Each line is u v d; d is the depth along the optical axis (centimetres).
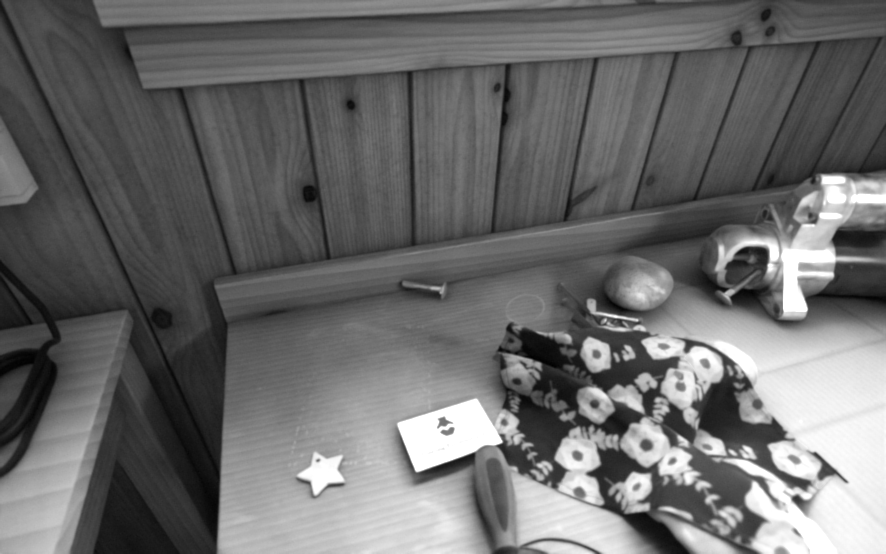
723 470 37.9
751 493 35.6
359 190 57.2
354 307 62.9
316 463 44.2
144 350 61.3
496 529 37.5
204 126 48.2
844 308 62.3
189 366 64.8
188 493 69.2
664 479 38.9
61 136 45.5
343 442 46.5
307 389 51.8
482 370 54.0
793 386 51.7
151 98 45.5
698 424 46.9
